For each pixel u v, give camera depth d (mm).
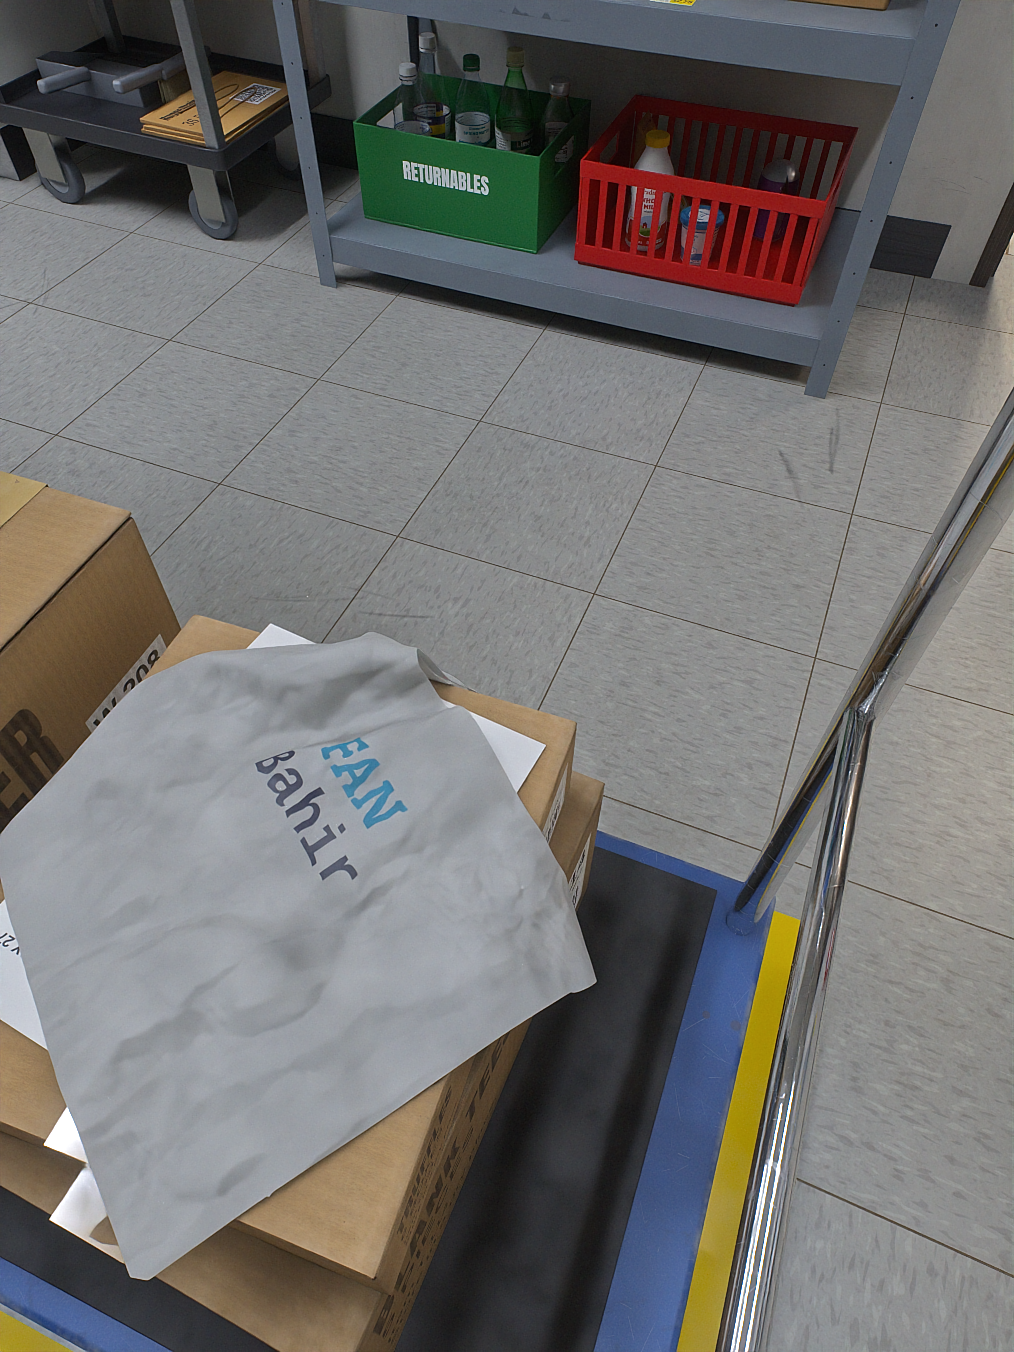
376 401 1510
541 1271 605
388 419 1479
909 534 1313
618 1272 607
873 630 1194
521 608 1215
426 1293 597
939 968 909
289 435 1449
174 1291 598
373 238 1655
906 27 1167
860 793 472
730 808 1021
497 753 555
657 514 1337
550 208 1619
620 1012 710
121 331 1633
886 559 1280
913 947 922
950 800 1031
